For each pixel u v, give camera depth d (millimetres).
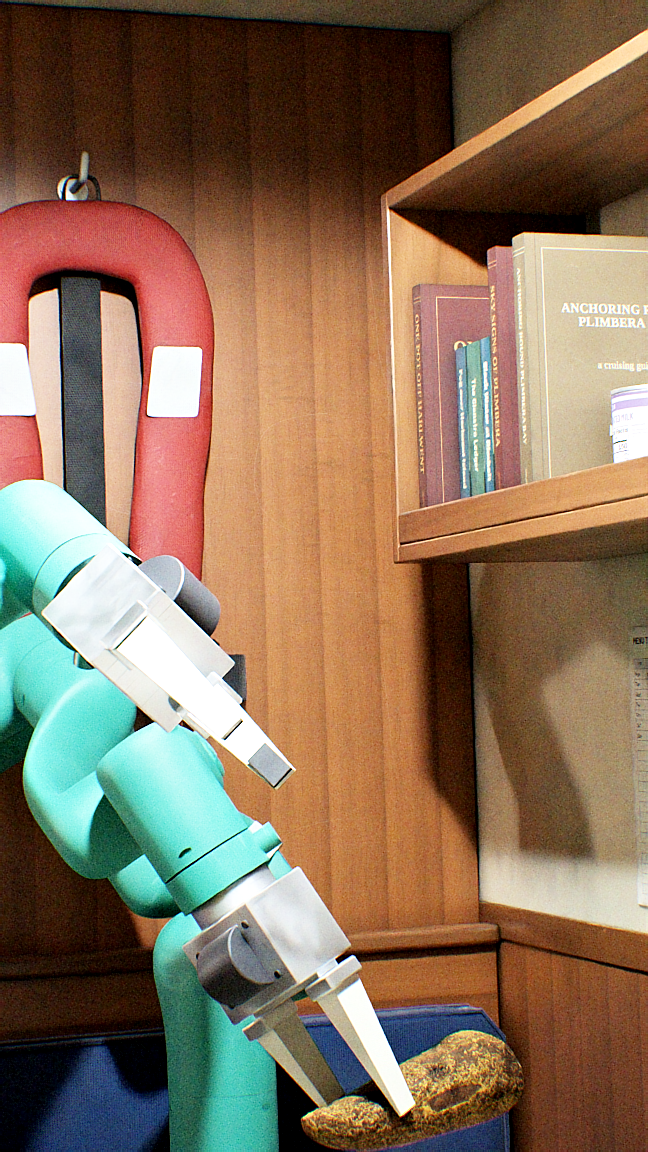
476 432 2003
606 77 1641
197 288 2269
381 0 2314
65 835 1711
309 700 2341
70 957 2188
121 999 2216
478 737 2392
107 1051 2161
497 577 2338
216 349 2330
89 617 1411
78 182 2246
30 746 1801
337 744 2349
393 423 2057
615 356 1848
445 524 1941
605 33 2084
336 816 2344
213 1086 1927
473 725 2404
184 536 2247
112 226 2241
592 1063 2143
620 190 2019
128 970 2211
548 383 1826
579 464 1831
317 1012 2281
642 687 2028
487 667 2366
